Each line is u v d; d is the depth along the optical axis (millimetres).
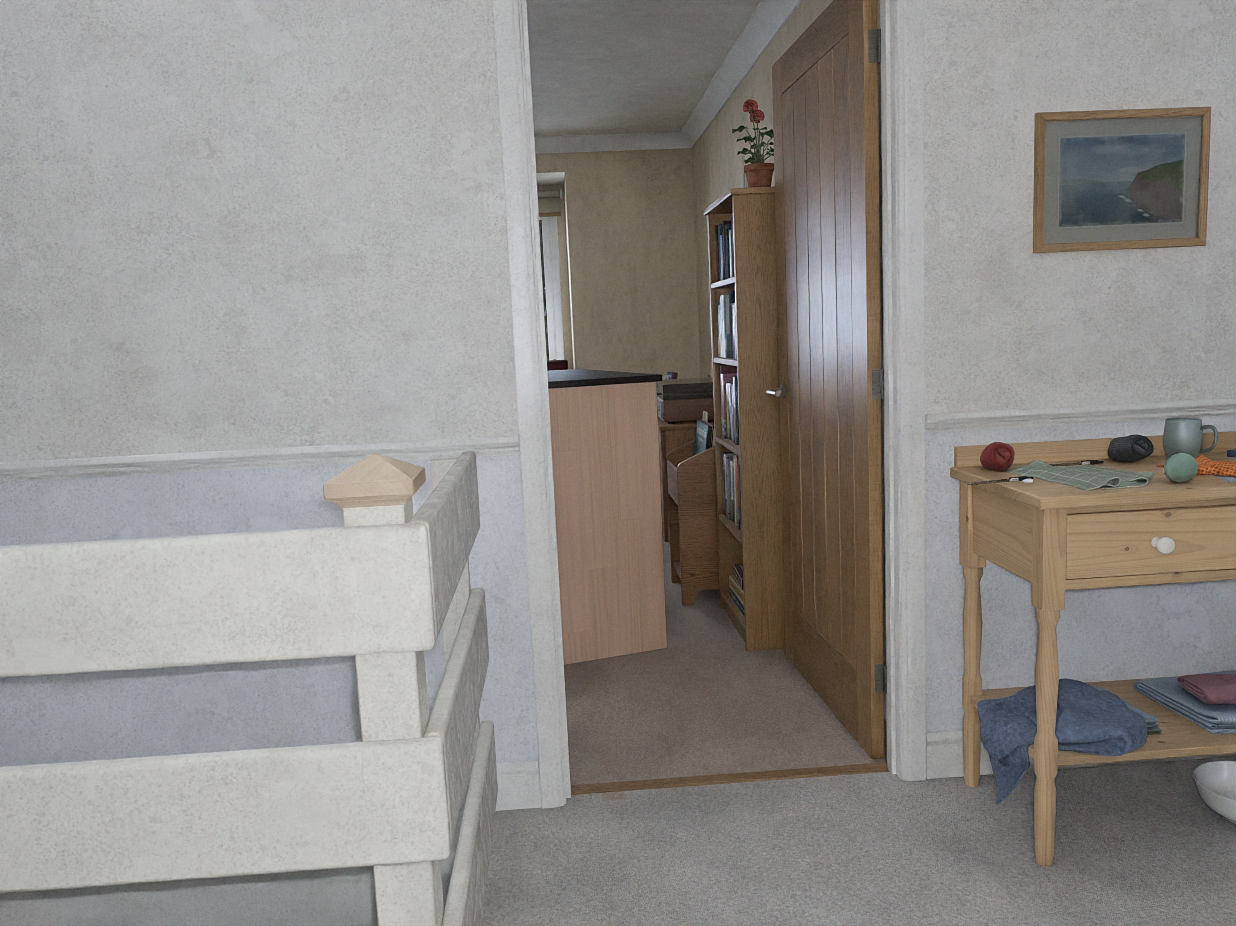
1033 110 2263
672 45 4107
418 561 1399
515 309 2232
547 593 2331
